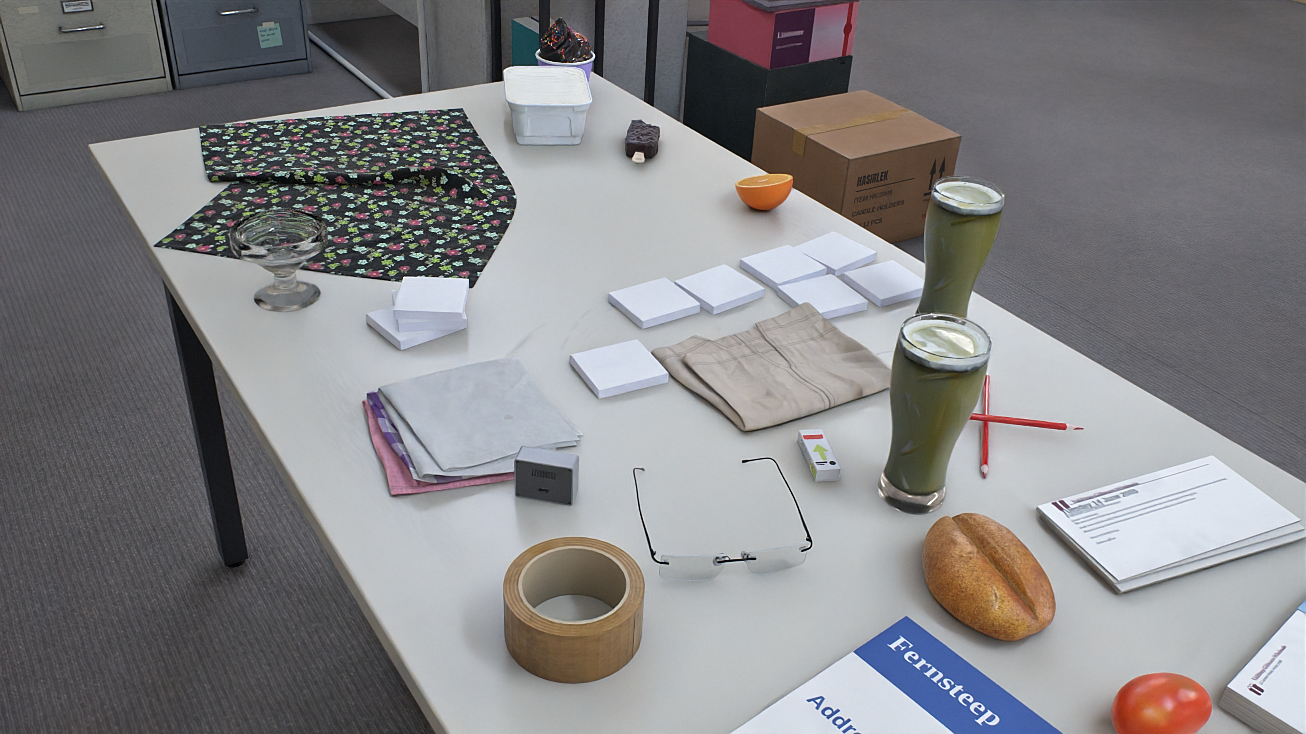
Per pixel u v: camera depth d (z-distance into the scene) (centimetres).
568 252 136.3
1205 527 97.0
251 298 123.1
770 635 85.2
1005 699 79.6
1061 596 90.5
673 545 93.1
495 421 104.1
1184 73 461.4
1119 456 107.1
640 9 345.0
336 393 108.8
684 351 117.7
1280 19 543.8
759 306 127.7
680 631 85.0
